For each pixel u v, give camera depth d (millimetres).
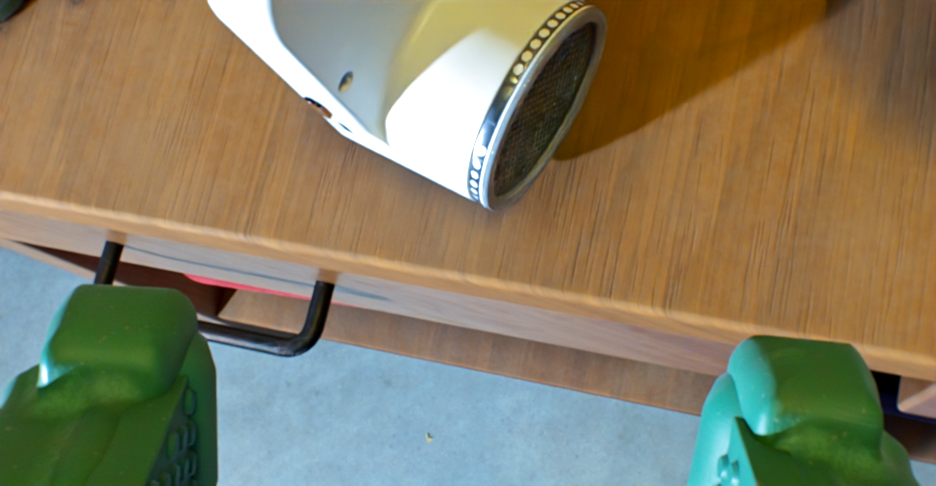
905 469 114
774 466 109
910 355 289
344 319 1035
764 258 305
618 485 1144
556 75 294
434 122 277
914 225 297
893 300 293
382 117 285
